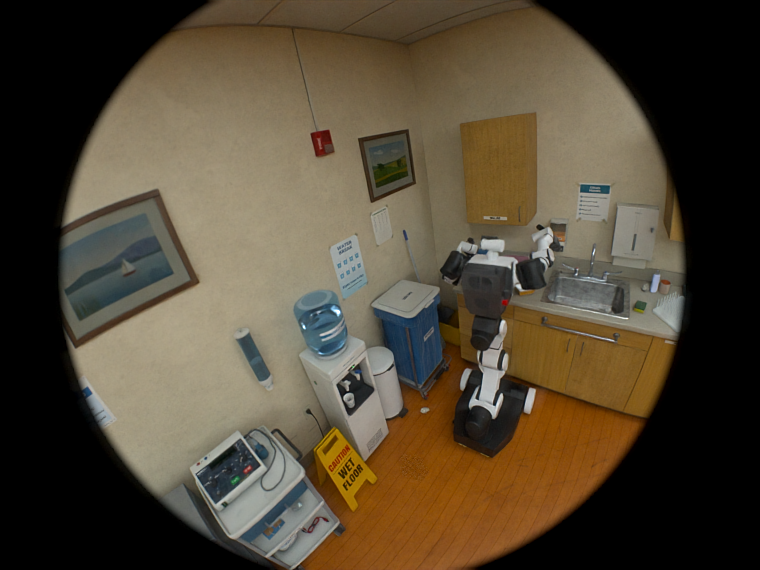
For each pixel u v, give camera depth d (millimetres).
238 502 1127
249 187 1414
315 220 1758
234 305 1450
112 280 1013
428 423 2155
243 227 1425
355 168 1941
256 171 1427
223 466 1211
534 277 1336
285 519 1307
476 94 2010
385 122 2094
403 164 2319
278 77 1414
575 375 1857
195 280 1264
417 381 2323
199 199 1242
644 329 1377
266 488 1182
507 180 1865
